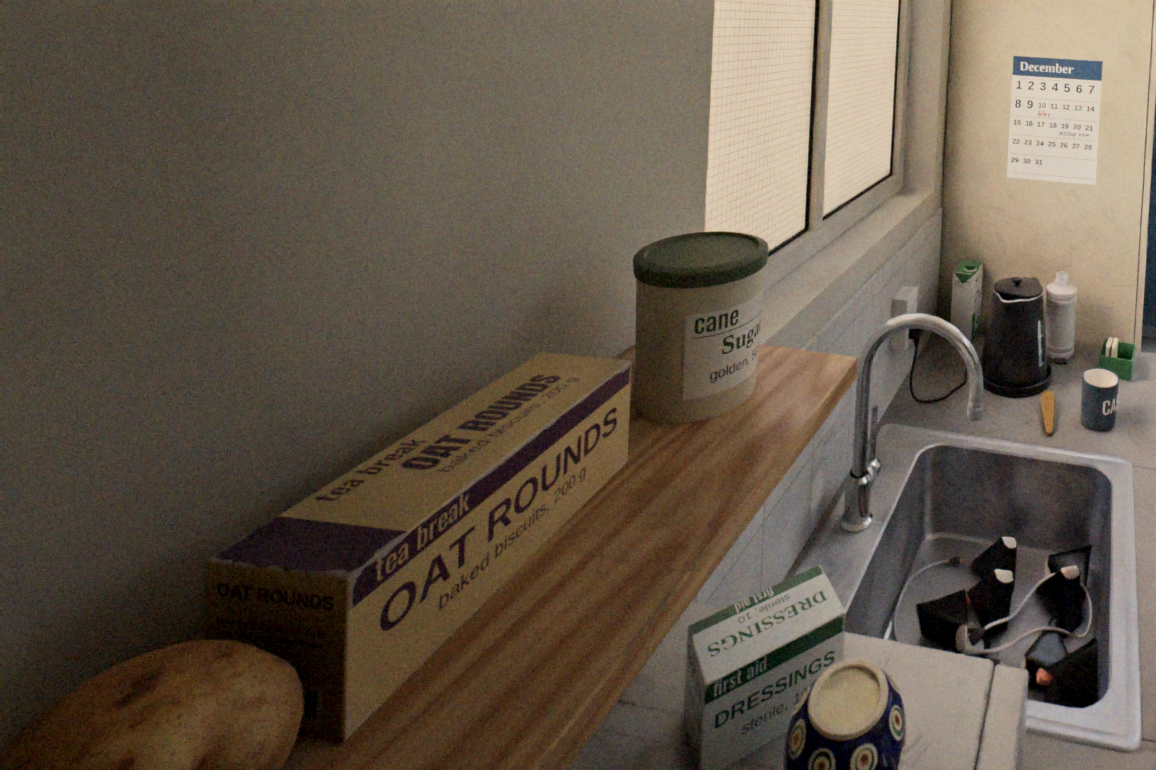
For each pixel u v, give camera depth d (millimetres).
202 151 335
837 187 1393
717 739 499
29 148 281
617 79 612
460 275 473
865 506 1095
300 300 379
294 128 372
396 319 432
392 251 427
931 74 1749
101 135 301
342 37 392
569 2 553
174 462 331
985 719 554
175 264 327
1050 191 1789
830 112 1336
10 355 280
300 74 373
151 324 320
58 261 291
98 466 306
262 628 296
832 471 1150
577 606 367
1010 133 1801
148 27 314
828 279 1136
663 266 529
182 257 330
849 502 1089
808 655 540
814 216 1254
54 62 286
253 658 269
